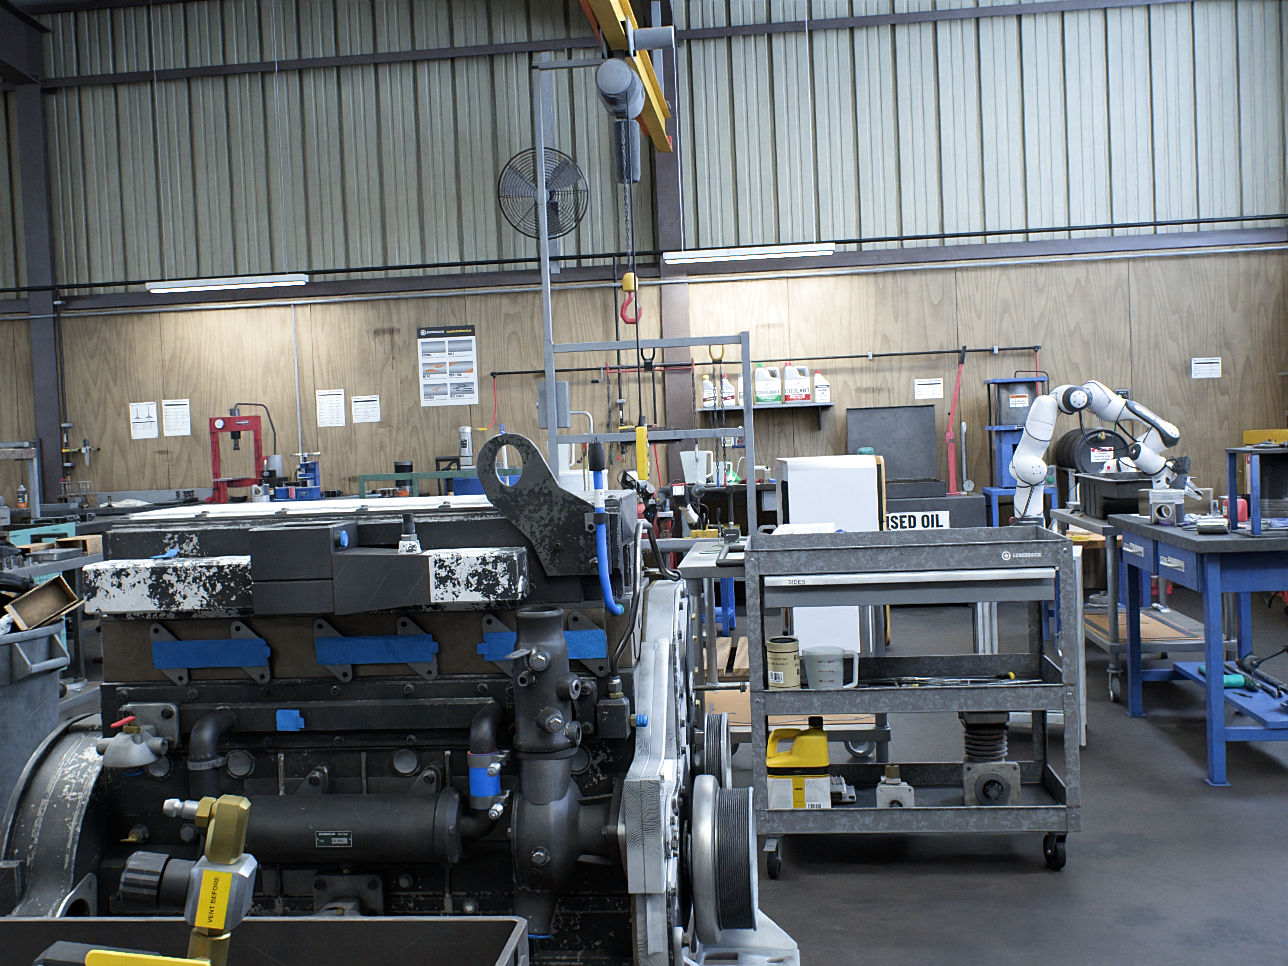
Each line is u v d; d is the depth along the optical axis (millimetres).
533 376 9579
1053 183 9316
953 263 9220
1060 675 3745
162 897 815
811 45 9489
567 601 2165
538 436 9593
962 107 9368
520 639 2052
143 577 2145
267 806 2085
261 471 9508
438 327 9640
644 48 6597
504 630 2167
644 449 6313
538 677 2033
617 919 2133
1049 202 9328
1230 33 9145
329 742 2201
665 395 9450
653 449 9505
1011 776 3739
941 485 8658
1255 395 9035
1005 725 3795
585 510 2145
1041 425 5042
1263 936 3129
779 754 3785
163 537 2237
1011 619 8067
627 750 2157
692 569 4179
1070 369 9163
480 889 2157
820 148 9483
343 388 9738
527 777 2035
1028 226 9348
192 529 2231
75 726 2362
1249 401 9041
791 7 9465
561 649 2053
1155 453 5059
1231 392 9052
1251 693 4784
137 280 10089
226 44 9933
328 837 2048
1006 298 9190
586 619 2151
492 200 9760
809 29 9261
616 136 6625
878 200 9454
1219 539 4299
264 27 9895
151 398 9904
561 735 2047
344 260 9910
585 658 2153
